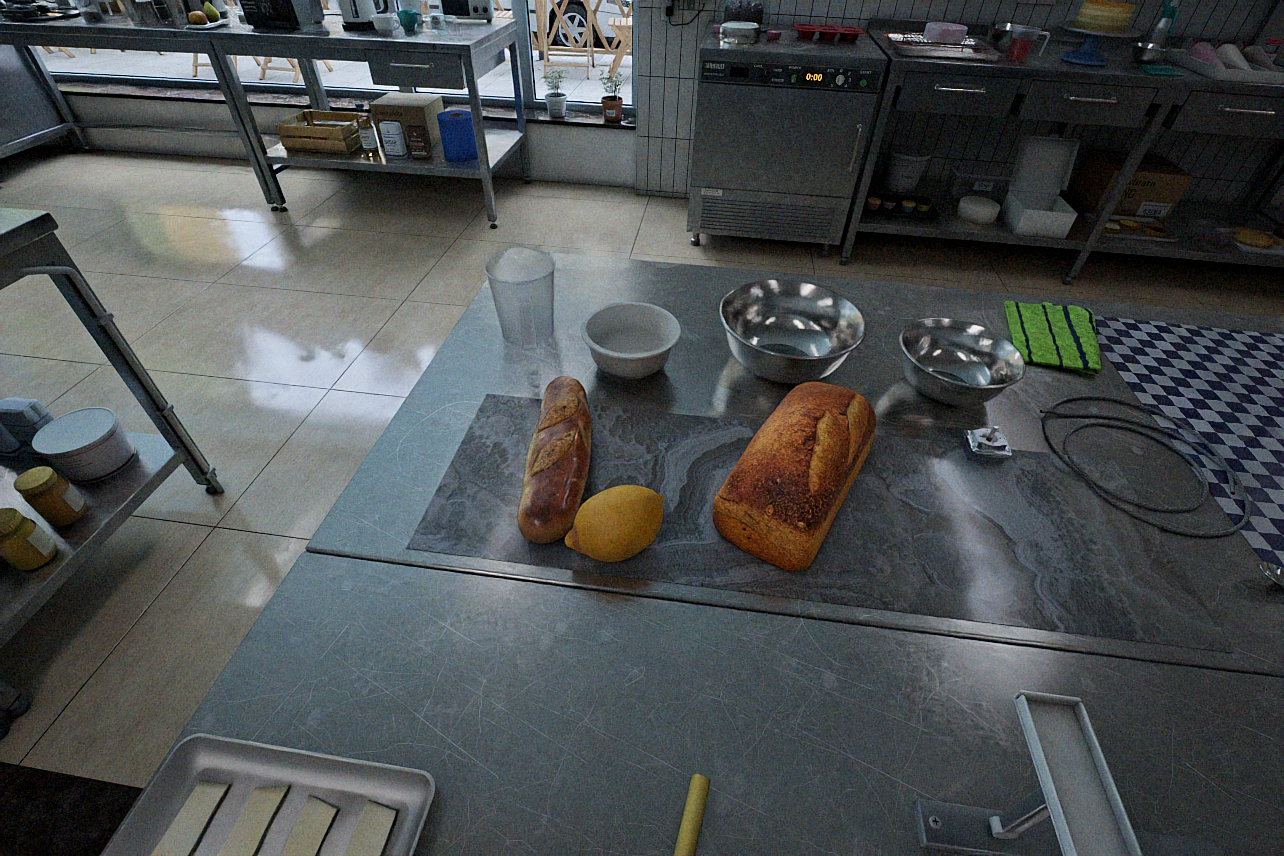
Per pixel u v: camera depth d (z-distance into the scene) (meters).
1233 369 0.894
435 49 2.588
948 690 0.520
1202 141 2.963
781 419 0.615
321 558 0.604
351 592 0.576
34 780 1.179
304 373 2.181
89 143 3.882
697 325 0.946
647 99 3.179
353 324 2.429
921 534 0.646
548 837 0.432
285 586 0.579
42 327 2.358
